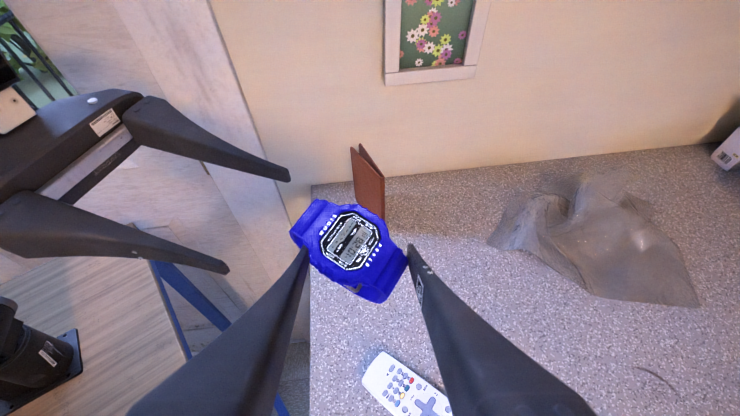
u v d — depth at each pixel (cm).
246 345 10.3
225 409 8.1
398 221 61.6
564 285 52.3
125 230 17.7
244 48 46.6
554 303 50.5
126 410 44.8
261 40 46.1
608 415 41.1
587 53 53.1
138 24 41.3
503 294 51.7
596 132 66.6
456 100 57.1
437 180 67.9
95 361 49.1
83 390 46.6
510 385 9.0
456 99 56.9
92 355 49.6
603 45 52.3
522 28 48.8
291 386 127.4
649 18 49.8
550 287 52.1
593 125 65.0
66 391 46.6
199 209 70.9
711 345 45.8
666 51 54.4
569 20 48.7
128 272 58.6
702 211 60.4
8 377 42.4
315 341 48.2
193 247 82.8
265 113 54.9
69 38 43.2
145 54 44.1
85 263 60.1
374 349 47.2
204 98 49.8
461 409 9.8
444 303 13.1
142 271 58.6
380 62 50.4
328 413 42.4
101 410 44.9
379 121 58.7
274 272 91.0
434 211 62.8
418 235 59.4
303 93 52.9
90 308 54.5
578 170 68.2
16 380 43.5
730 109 65.8
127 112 23.1
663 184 64.9
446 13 45.2
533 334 47.7
